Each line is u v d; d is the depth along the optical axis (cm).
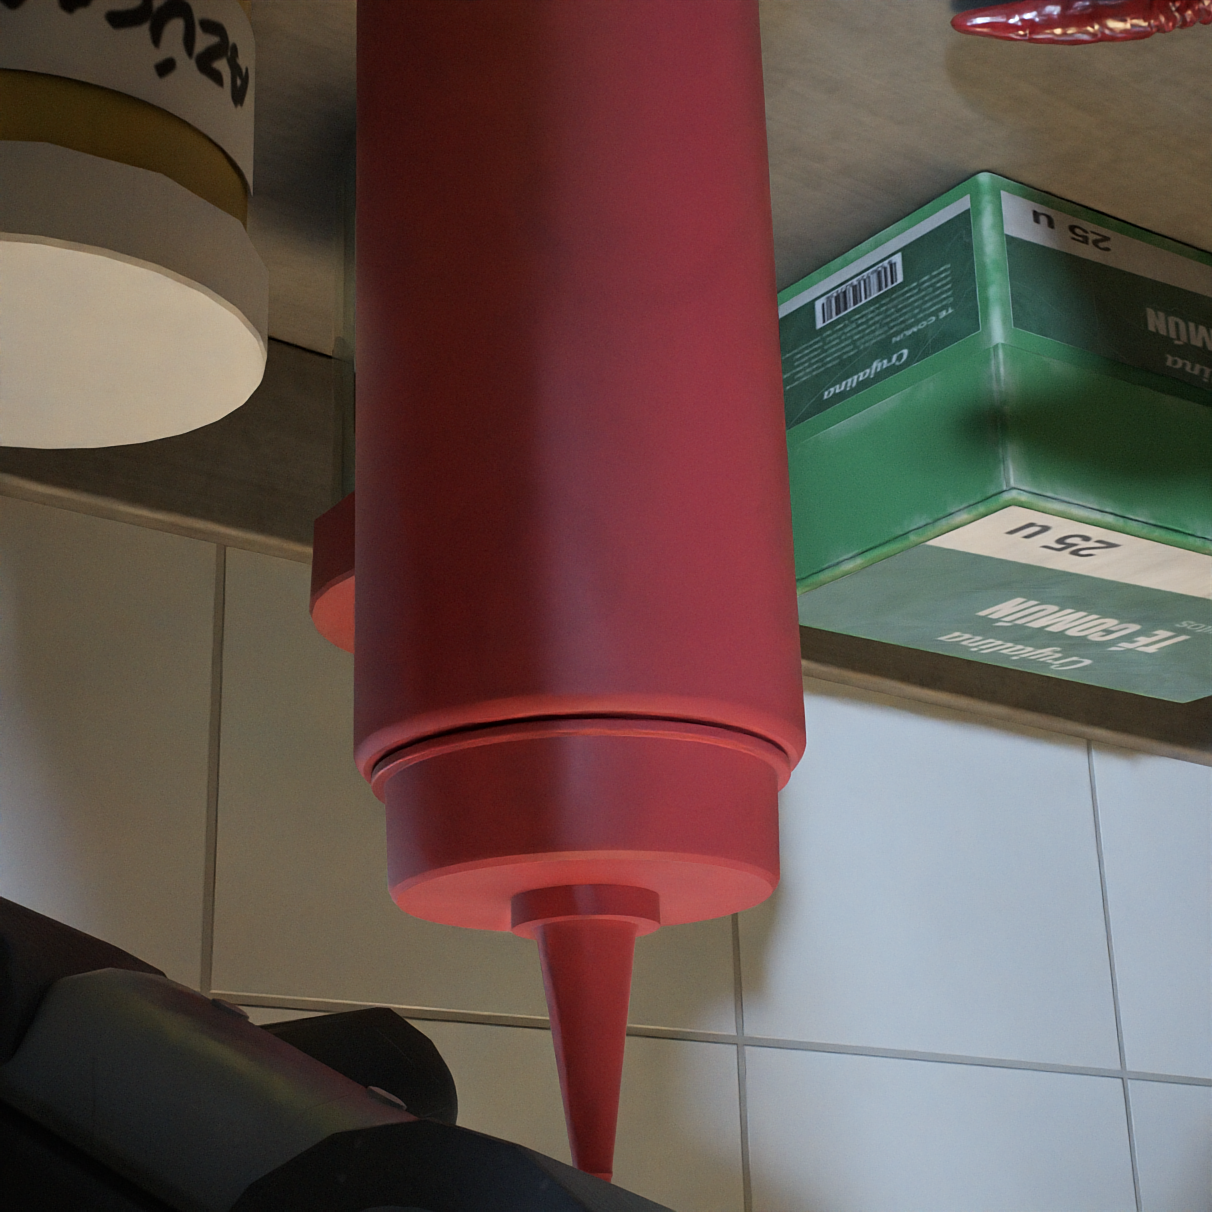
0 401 35.0
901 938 59.2
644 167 25.5
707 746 23.9
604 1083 24.3
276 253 46.3
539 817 23.3
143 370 34.0
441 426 24.7
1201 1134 65.1
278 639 48.9
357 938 48.2
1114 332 44.6
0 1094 10.4
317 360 50.7
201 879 46.1
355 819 49.0
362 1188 9.5
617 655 23.4
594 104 25.6
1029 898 63.1
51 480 45.5
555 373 24.5
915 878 60.2
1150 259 46.0
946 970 60.0
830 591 45.8
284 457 49.4
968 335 43.1
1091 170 43.9
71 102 31.4
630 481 24.1
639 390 24.5
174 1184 10.0
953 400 42.7
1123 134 42.6
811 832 58.1
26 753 44.4
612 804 23.3
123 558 47.0
